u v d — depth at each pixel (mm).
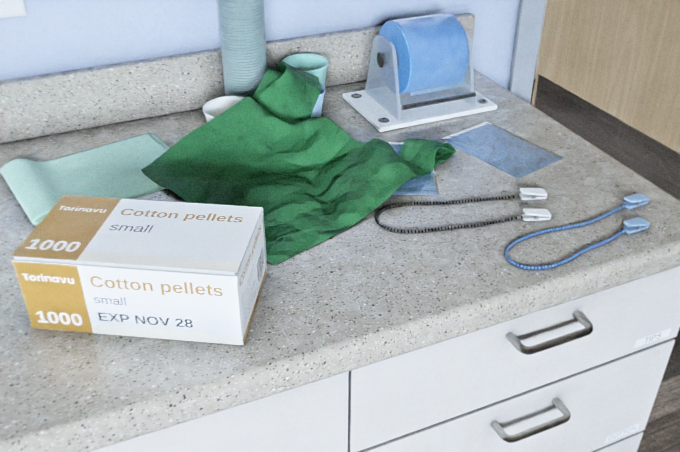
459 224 909
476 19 1337
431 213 929
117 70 1096
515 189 980
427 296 792
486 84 1275
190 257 697
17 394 670
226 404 697
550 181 998
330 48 1222
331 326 751
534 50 1411
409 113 1156
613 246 871
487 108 1179
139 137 1098
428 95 1214
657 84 2476
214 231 736
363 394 805
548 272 828
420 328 758
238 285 690
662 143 2516
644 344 994
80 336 736
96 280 701
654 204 950
